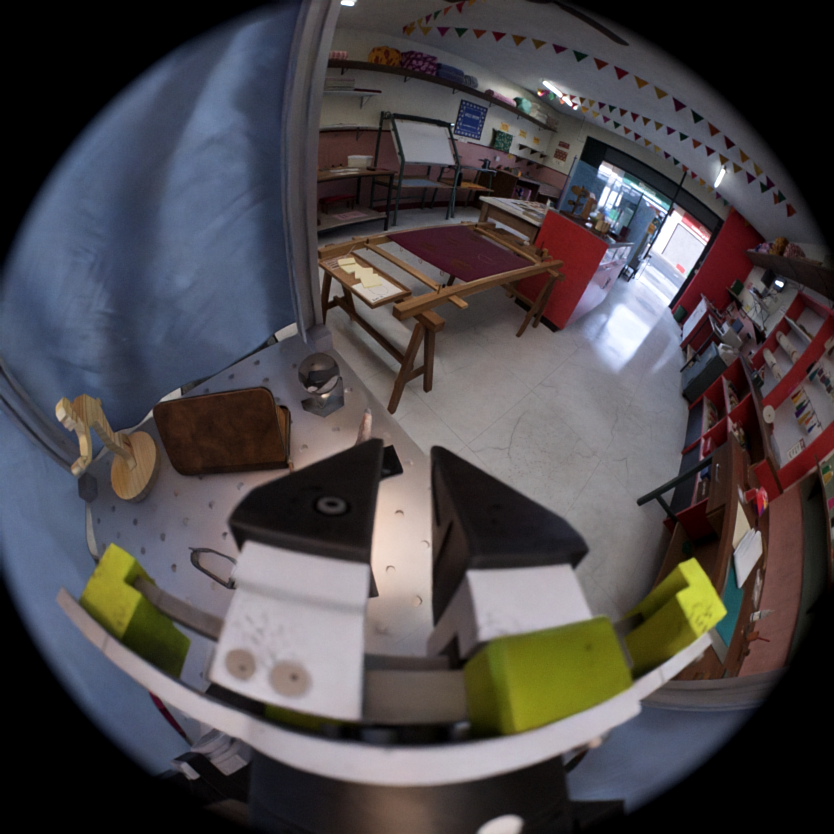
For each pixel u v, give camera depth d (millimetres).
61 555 107
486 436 1450
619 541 1212
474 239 1472
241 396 292
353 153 2140
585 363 1947
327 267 1125
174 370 365
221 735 73
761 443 835
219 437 305
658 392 1997
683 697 95
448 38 736
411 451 409
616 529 1250
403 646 266
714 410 1615
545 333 2047
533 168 3836
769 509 533
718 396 1635
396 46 897
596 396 1769
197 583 250
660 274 5493
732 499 524
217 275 312
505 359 1789
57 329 116
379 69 1136
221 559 279
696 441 1490
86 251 108
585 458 1471
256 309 420
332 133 1768
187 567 257
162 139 85
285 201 278
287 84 120
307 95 144
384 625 287
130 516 261
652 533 1251
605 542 1204
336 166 2180
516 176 3059
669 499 1398
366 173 1946
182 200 182
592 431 1589
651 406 1861
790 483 413
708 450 1266
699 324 2348
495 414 1534
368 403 442
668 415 1859
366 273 1099
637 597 1029
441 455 93
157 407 259
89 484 232
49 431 146
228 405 291
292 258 346
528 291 2027
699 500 1073
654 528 1270
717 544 847
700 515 1027
